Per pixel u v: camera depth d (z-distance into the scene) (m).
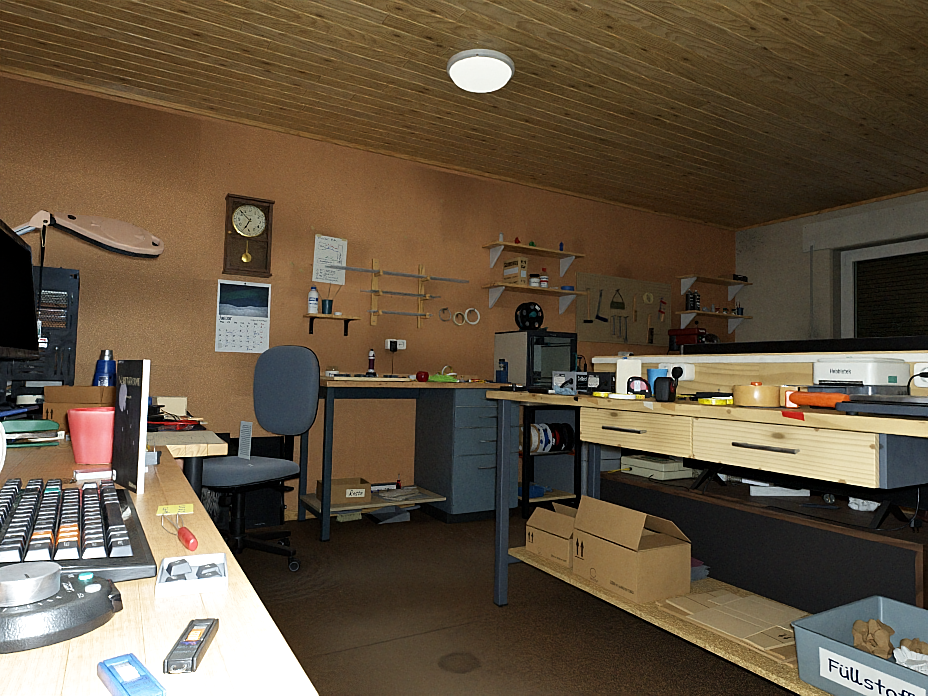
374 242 3.989
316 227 3.794
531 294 4.629
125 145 3.273
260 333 3.597
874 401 1.291
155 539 0.616
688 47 2.686
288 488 2.754
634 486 2.568
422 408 4.001
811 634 1.397
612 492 2.679
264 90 3.201
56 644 0.381
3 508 0.585
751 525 2.092
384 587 2.550
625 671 1.873
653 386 2.096
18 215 3.025
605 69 2.896
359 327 3.918
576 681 1.804
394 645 2.012
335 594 2.457
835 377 1.614
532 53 2.767
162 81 3.128
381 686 1.749
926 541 1.674
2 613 0.368
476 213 4.399
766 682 1.825
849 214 4.988
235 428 3.515
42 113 3.088
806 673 1.409
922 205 4.515
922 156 3.905
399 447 4.036
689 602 1.825
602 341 4.949
